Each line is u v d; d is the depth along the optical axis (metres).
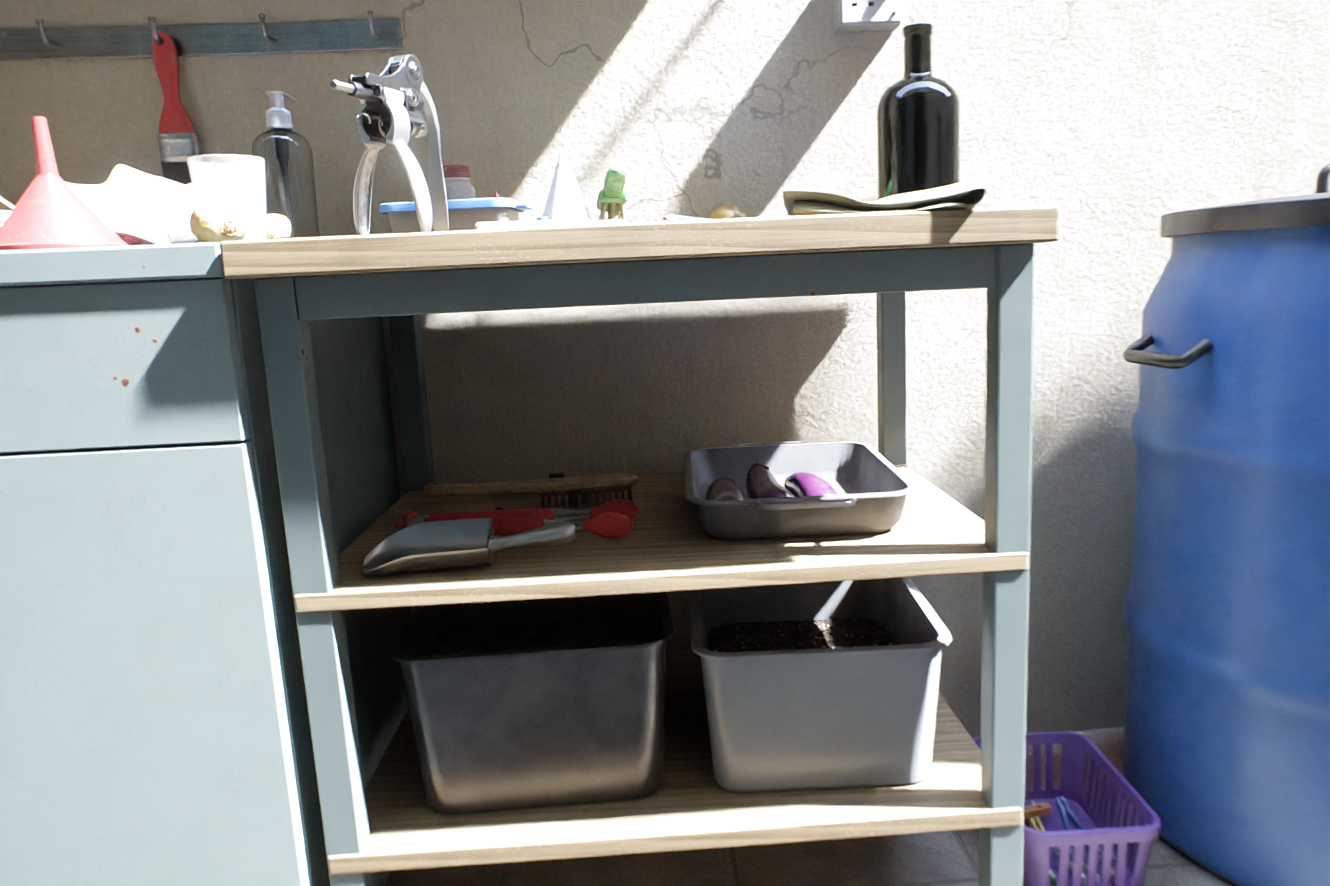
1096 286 1.395
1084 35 1.333
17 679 0.885
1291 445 1.001
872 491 1.168
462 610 1.230
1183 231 1.117
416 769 1.113
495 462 1.393
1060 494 1.448
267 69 1.283
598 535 1.064
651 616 1.214
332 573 0.914
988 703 0.972
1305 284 0.985
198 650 0.890
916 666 0.994
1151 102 1.354
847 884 1.164
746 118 1.328
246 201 1.311
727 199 1.345
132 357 0.840
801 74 1.321
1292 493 1.010
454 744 0.989
